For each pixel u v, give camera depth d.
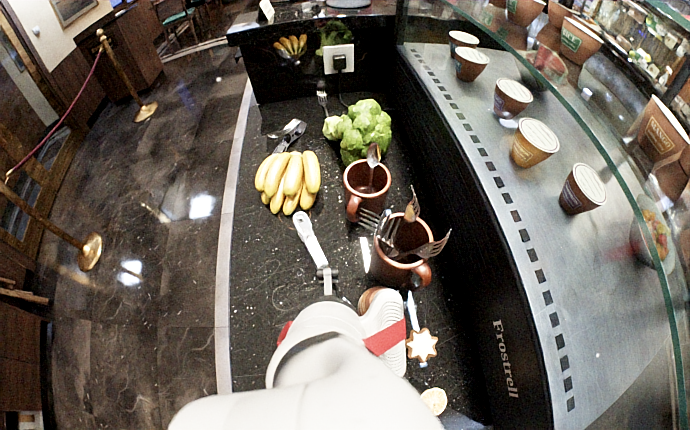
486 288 0.325
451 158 0.388
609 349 0.187
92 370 0.771
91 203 1.340
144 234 1.209
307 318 0.185
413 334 0.375
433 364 0.356
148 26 2.661
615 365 0.173
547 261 0.260
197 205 1.301
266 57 0.572
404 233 0.404
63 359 0.749
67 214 1.297
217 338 0.950
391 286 0.426
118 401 0.719
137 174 1.451
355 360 0.085
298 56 0.587
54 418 0.491
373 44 0.585
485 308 0.328
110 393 0.731
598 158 0.357
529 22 0.282
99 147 1.672
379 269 0.374
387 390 0.063
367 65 0.641
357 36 0.560
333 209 0.507
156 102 1.886
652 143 0.133
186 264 1.123
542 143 0.285
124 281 1.060
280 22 0.494
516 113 0.368
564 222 0.287
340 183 0.539
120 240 1.187
